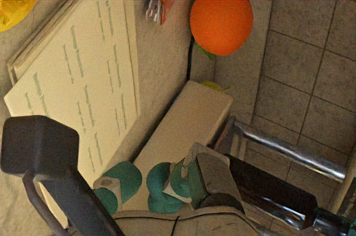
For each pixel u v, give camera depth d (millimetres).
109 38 535
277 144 747
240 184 727
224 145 759
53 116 500
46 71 461
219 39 690
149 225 179
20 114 454
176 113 780
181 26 737
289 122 922
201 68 889
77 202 170
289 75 855
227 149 790
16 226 555
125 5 538
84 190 168
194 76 871
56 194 171
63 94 500
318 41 769
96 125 584
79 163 585
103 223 170
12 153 162
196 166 219
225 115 768
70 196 170
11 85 455
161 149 746
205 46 718
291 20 783
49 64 461
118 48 560
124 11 540
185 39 770
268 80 897
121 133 652
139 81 681
